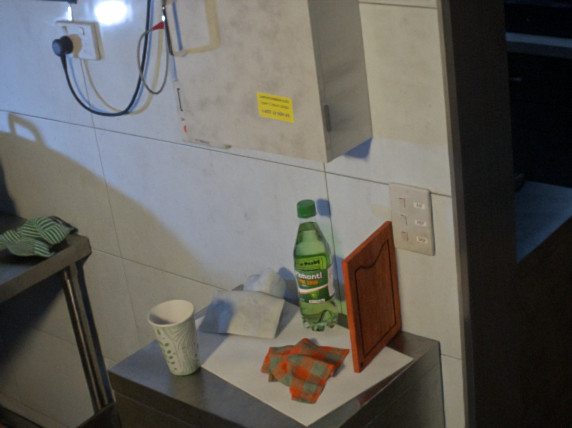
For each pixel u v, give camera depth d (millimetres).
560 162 3410
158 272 2245
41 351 2728
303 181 1860
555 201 2227
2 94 2370
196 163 2025
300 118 1635
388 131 1692
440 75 1583
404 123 1664
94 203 2300
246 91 1687
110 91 2109
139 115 2079
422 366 1767
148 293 2300
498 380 1851
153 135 2076
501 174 1722
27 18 2196
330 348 1806
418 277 1774
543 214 2178
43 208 2444
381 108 1682
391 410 1717
